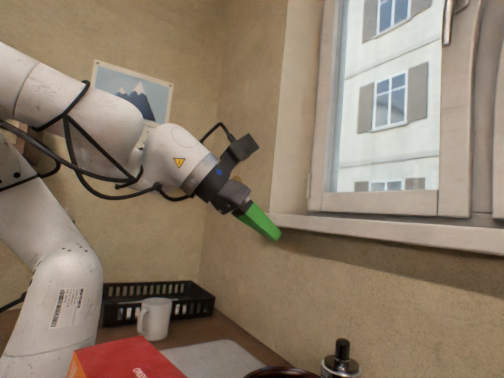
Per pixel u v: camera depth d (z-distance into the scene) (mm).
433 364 448
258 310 855
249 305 898
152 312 757
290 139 933
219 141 1271
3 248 924
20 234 426
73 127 365
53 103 346
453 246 407
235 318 957
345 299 602
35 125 360
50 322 338
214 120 1333
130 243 1121
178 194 1229
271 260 833
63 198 1007
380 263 546
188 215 1250
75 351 262
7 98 331
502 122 523
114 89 1107
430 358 452
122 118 386
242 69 1169
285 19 946
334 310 622
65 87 354
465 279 426
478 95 581
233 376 621
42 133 961
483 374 405
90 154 398
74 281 348
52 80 348
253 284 895
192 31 1290
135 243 1131
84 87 364
